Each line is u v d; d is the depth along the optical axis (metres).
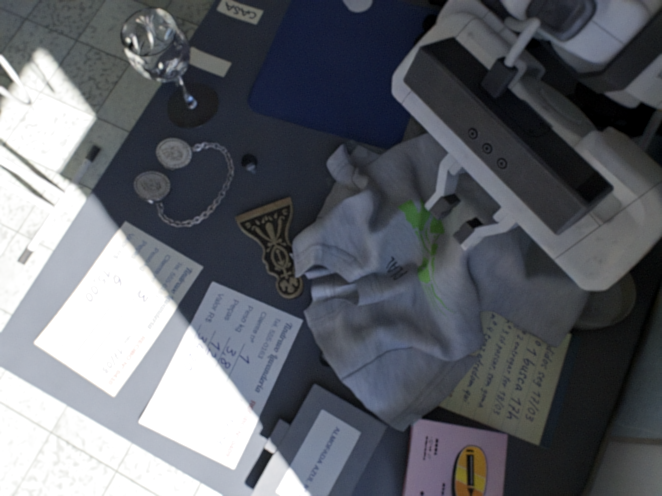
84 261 0.590
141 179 0.603
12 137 1.667
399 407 0.515
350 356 0.504
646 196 0.311
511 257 0.461
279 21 0.656
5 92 0.947
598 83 0.300
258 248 0.580
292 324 0.553
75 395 0.551
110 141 1.638
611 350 0.525
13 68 1.736
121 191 0.610
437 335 0.520
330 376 0.538
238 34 0.655
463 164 0.383
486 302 0.514
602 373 0.520
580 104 0.580
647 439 0.419
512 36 0.357
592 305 0.534
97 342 0.561
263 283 0.569
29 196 1.520
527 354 0.523
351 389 0.502
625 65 0.286
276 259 0.561
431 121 0.389
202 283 0.574
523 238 0.482
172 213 0.598
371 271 0.534
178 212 0.598
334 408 0.513
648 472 0.395
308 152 0.606
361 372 0.500
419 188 0.567
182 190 0.605
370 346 0.504
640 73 0.289
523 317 0.521
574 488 0.495
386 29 0.638
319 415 0.512
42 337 0.564
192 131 0.624
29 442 1.414
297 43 0.642
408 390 0.520
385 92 0.616
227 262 0.578
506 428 0.506
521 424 0.506
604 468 0.468
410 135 0.602
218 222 0.591
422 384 0.519
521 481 0.500
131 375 0.553
